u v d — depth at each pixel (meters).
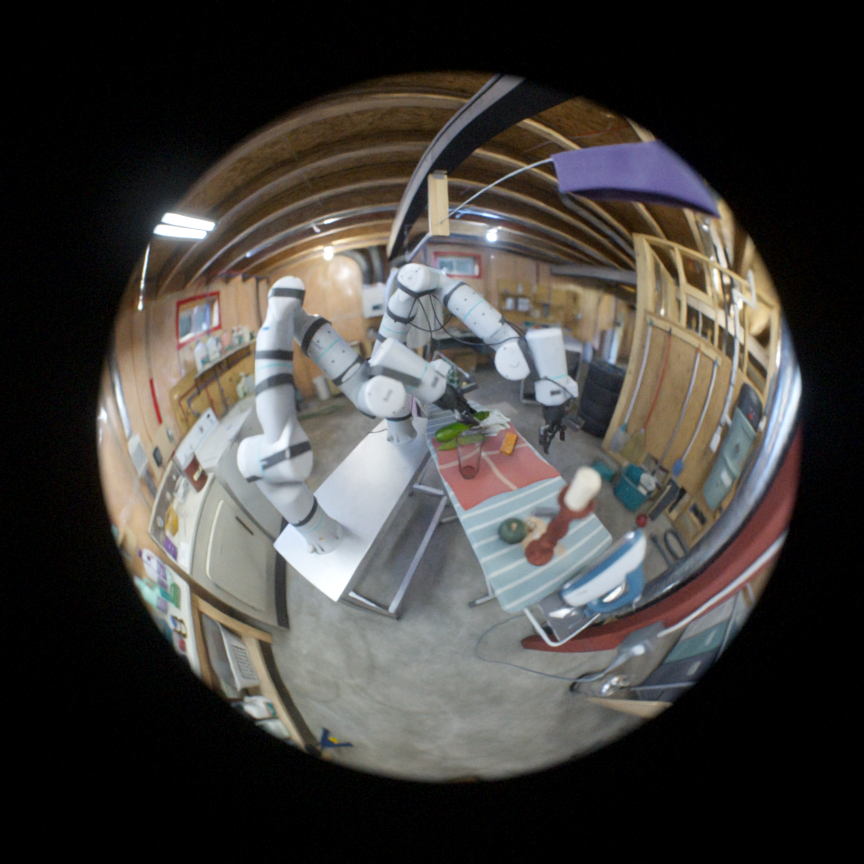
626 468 1.387
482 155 0.322
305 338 0.419
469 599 0.949
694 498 0.713
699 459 0.707
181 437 0.503
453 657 0.616
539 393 0.535
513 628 0.750
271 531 0.997
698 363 0.613
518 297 3.679
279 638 0.400
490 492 0.596
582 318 4.455
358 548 0.555
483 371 3.945
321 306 2.657
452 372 1.500
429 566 1.147
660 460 1.143
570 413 2.610
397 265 2.481
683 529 0.793
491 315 0.557
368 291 2.473
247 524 0.737
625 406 1.545
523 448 0.752
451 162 0.327
